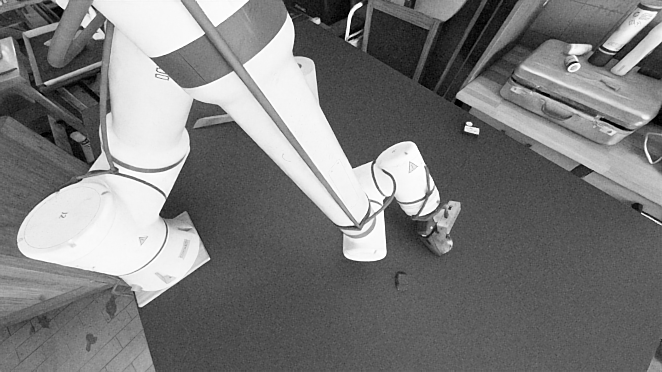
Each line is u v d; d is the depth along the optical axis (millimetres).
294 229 707
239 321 582
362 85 1072
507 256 641
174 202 775
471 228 688
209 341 562
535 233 673
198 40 142
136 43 151
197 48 145
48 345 1310
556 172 781
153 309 604
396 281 611
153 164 491
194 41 142
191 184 811
